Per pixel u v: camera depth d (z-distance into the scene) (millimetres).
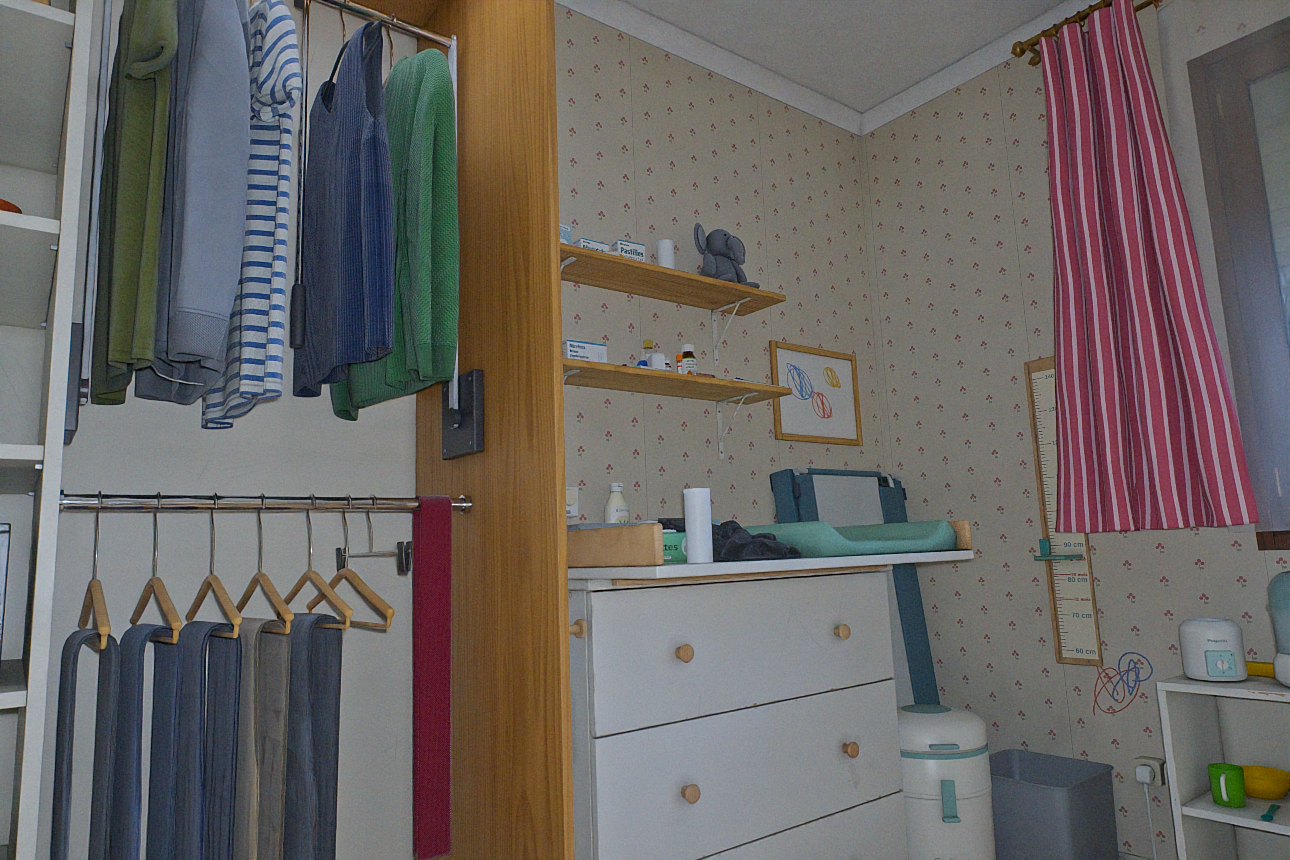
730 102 2672
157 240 1157
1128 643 2254
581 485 2110
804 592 1865
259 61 1326
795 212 2796
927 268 2831
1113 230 2199
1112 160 2108
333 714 1335
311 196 1621
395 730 1719
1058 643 2389
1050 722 2408
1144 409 2009
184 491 1544
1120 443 2071
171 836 1183
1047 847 2079
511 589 1446
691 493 1516
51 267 1157
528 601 1396
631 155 2376
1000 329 2605
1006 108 2634
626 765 1511
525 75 1521
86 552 1438
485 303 1597
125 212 1182
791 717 1785
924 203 2856
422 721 1472
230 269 1187
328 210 1511
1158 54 2283
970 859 1987
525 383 1450
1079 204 2165
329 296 1477
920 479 2803
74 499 1211
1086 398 2164
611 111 2353
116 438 1489
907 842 1960
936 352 2783
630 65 2423
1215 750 2021
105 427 1482
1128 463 2082
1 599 1016
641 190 2380
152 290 1144
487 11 1670
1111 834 2183
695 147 2543
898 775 1975
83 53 1088
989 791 2059
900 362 2895
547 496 1367
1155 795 2179
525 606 1403
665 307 2373
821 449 2705
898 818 1953
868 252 3023
